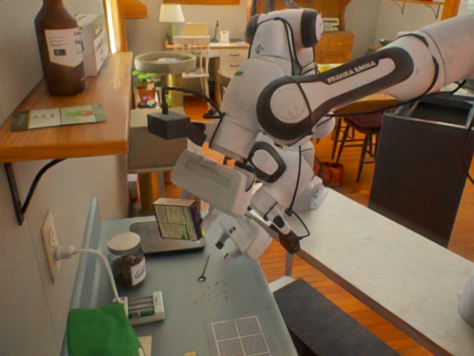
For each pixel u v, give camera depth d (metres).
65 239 0.856
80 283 0.907
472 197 3.213
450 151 2.070
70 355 0.420
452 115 2.772
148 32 5.102
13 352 0.517
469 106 2.447
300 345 1.553
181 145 2.361
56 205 0.803
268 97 0.644
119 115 0.573
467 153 2.034
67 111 0.575
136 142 2.297
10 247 0.536
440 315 1.053
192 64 2.386
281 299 1.726
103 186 1.569
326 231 1.386
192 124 0.699
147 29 5.085
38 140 0.485
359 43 5.744
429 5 4.624
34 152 0.476
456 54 0.680
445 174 2.123
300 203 1.497
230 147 0.731
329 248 1.301
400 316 1.048
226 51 4.905
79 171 1.083
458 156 2.059
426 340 0.994
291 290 1.776
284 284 1.959
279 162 1.028
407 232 1.389
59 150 0.481
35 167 0.680
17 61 0.629
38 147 0.475
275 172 1.025
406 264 1.236
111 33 3.041
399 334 1.980
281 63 1.054
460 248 2.611
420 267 1.224
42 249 0.682
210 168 0.758
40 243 0.673
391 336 1.968
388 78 0.648
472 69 0.707
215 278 1.055
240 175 0.699
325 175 3.354
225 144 0.730
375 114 3.522
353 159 3.833
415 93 0.712
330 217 1.466
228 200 0.697
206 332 0.895
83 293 0.904
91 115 0.564
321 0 5.352
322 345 1.516
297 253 1.324
